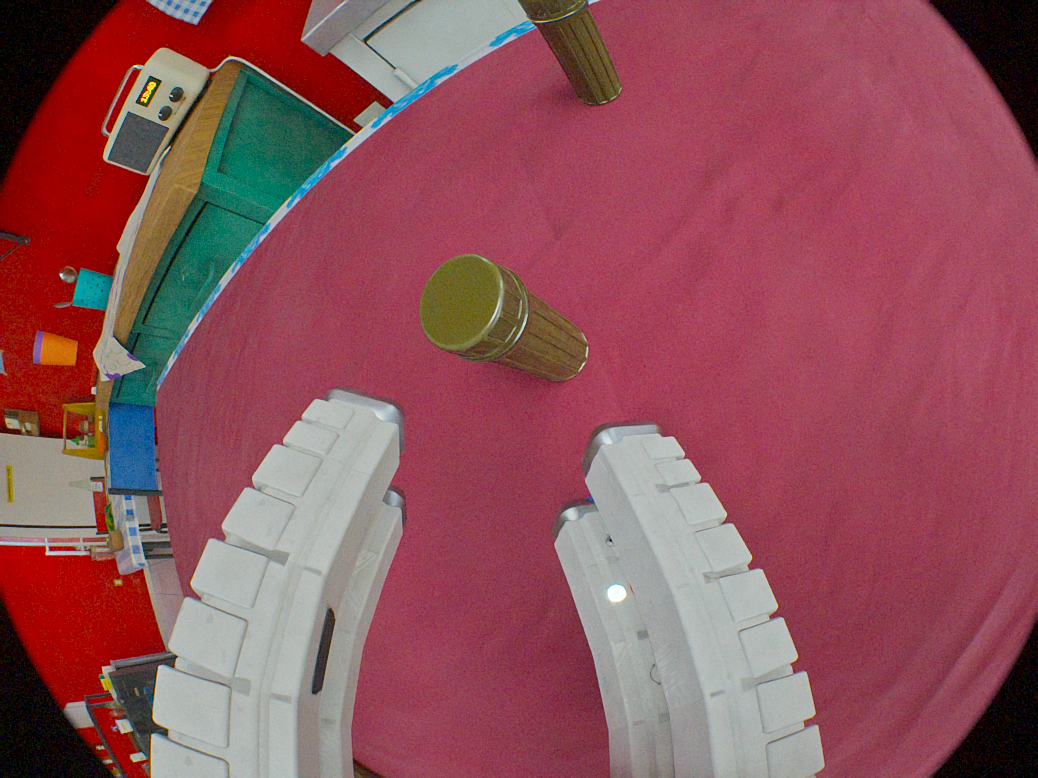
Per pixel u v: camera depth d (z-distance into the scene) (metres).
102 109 0.311
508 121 0.216
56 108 0.205
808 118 0.137
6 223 0.267
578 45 0.145
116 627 2.218
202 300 0.563
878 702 0.094
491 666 0.186
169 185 0.332
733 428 0.151
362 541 0.069
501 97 0.221
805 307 0.140
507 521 0.190
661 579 0.065
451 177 0.229
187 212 0.387
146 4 0.191
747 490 0.145
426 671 0.204
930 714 0.072
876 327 0.124
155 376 0.634
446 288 0.115
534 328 0.128
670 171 0.170
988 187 0.083
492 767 0.178
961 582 0.086
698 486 0.081
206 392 0.370
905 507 0.110
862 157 0.125
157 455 1.728
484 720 0.184
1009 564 0.069
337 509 0.062
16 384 0.660
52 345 0.455
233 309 0.353
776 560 0.136
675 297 0.166
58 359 0.479
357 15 0.244
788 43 0.138
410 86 0.372
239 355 0.332
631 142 0.180
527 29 0.222
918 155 0.107
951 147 0.094
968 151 0.087
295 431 0.071
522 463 0.190
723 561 0.066
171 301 0.519
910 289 0.116
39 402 0.849
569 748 0.160
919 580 0.100
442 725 0.196
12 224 0.289
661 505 0.076
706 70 0.163
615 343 0.176
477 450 0.201
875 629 0.106
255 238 0.352
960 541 0.091
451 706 0.194
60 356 0.483
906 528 0.109
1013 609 0.059
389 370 0.233
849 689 0.105
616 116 0.185
